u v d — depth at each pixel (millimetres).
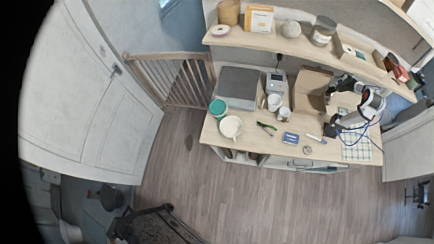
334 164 1250
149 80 1344
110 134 874
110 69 713
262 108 846
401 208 1572
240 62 936
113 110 873
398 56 579
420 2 147
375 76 548
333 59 537
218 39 510
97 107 683
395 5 224
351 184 1666
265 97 902
